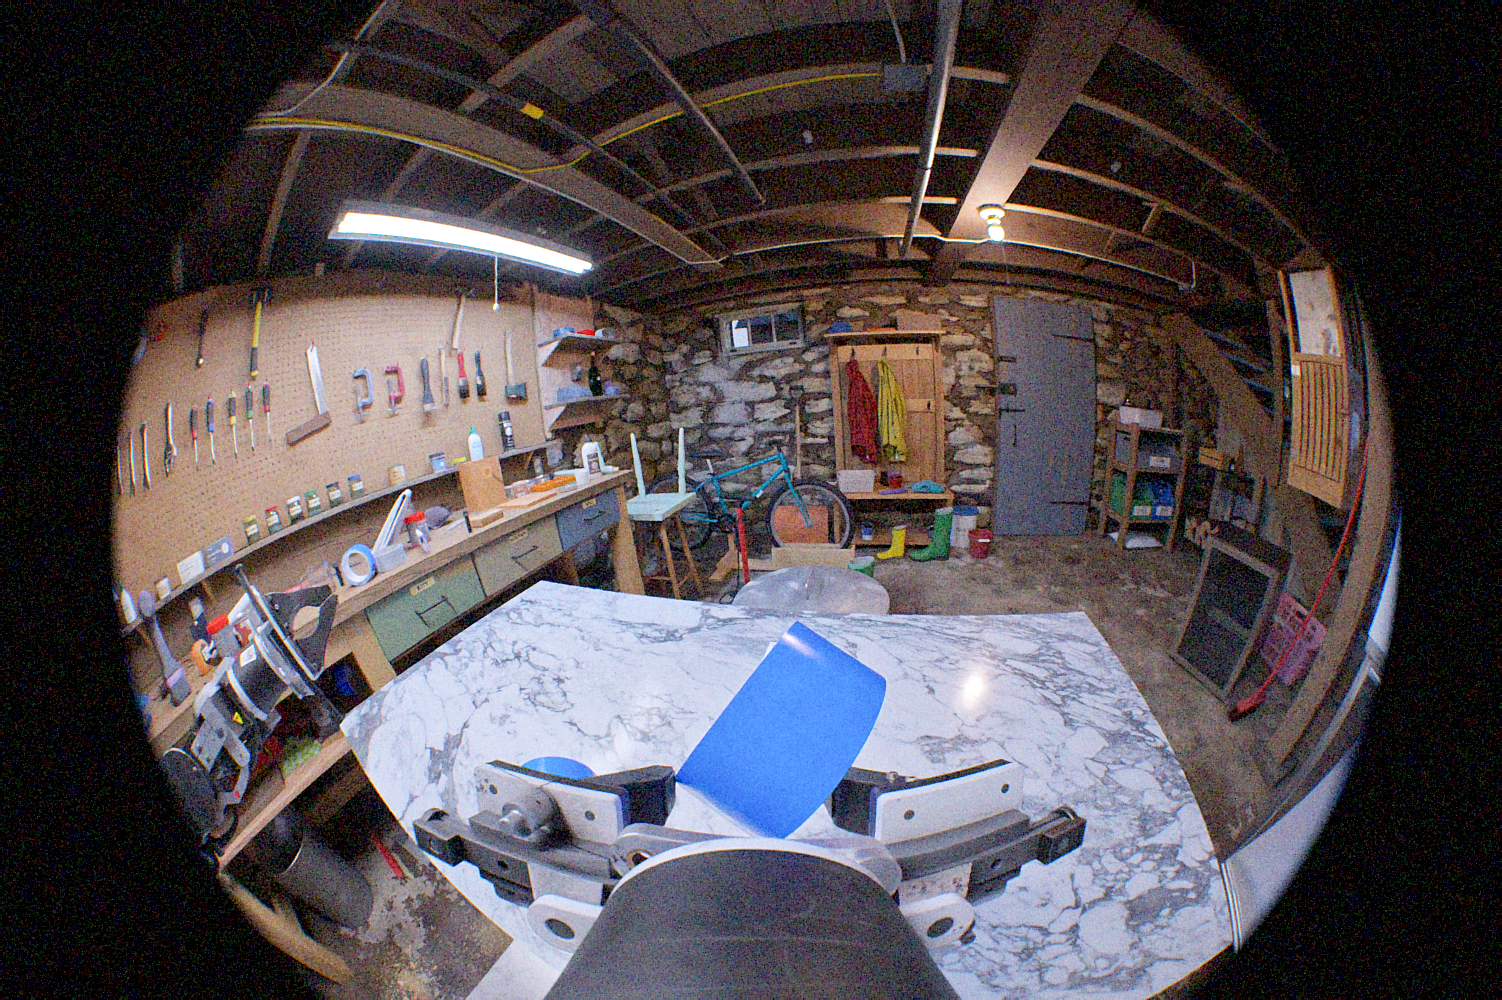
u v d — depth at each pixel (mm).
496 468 1290
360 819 541
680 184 1009
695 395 3158
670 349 3103
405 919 286
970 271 2050
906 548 2750
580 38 304
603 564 2476
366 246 691
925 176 836
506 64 233
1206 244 514
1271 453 667
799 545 2582
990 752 341
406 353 982
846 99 707
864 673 143
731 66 475
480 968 268
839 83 623
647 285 2355
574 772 296
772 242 1698
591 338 1822
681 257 1697
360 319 729
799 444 2917
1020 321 2158
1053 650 477
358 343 752
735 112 794
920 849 58
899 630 622
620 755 408
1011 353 2271
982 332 2326
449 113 282
